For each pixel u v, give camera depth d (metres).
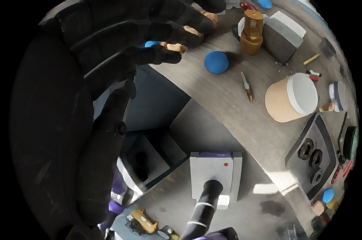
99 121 0.074
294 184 0.136
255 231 0.743
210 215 0.470
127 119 0.698
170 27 0.082
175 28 0.084
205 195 0.663
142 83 0.569
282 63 0.147
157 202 1.597
